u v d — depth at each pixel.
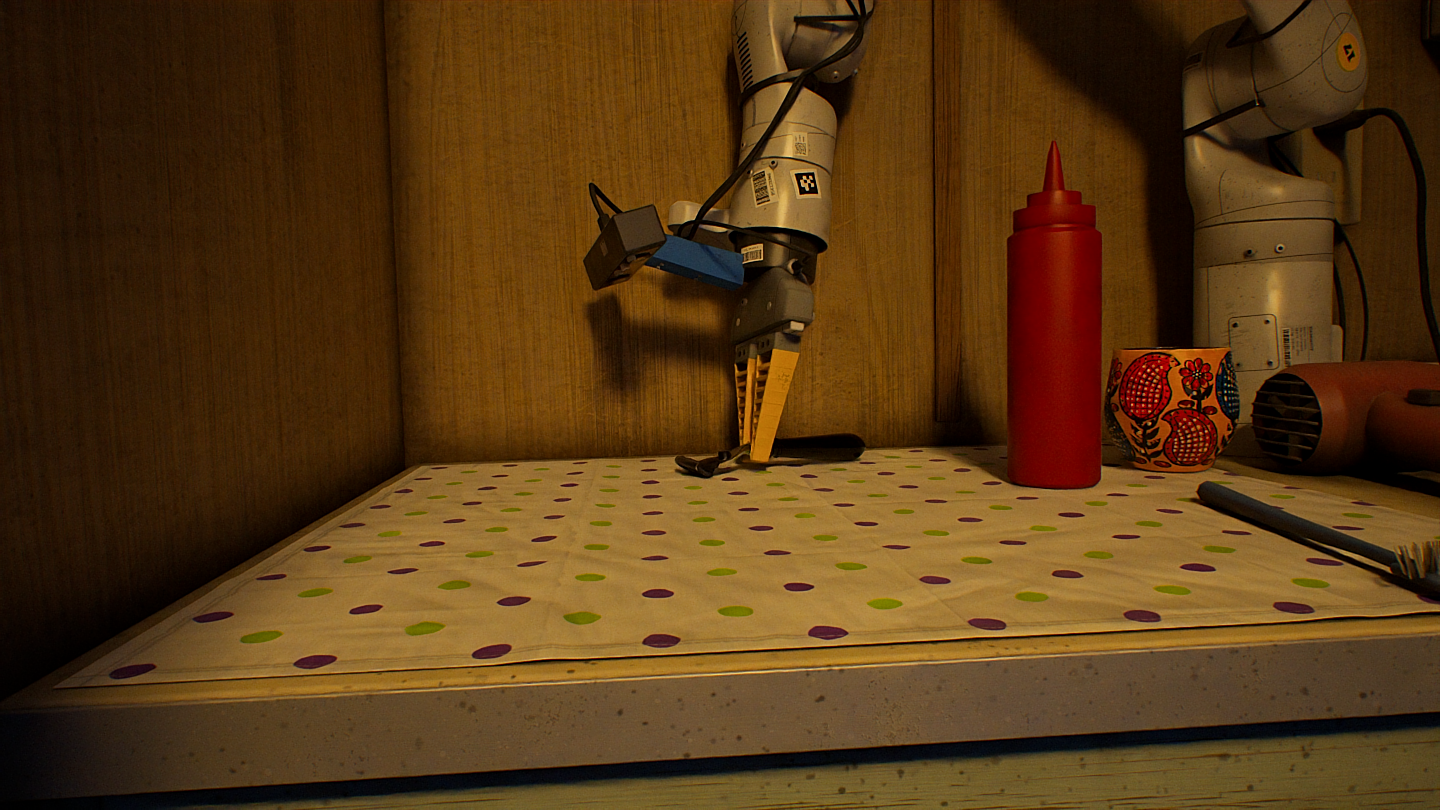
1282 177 0.665
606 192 0.749
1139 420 0.594
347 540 0.459
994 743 0.297
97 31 0.335
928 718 0.280
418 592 0.359
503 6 0.733
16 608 0.284
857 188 0.767
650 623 0.313
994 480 0.590
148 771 0.260
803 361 0.773
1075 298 0.538
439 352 0.746
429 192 0.737
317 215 0.560
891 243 0.773
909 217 0.773
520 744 0.269
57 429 0.306
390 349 0.715
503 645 0.295
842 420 0.779
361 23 0.663
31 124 0.297
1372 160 0.805
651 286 0.757
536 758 0.270
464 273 0.744
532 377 0.754
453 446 0.752
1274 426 0.610
